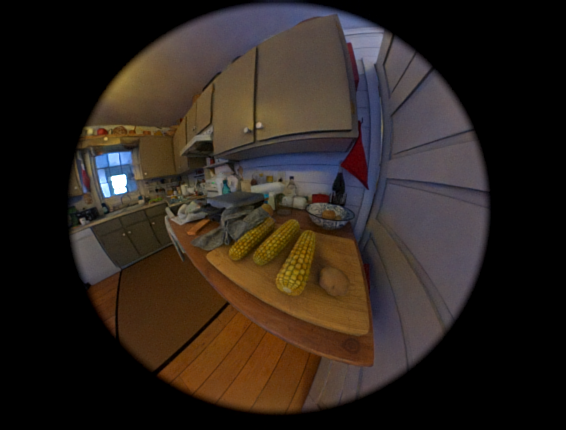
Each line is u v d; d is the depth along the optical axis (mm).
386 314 161
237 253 195
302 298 128
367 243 538
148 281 647
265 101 384
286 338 82
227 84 428
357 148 314
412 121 157
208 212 332
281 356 344
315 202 503
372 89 296
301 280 128
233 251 192
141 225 906
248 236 234
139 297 434
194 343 323
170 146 1258
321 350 62
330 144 439
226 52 334
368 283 231
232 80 402
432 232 119
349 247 234
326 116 305
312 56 200
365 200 564
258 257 183
